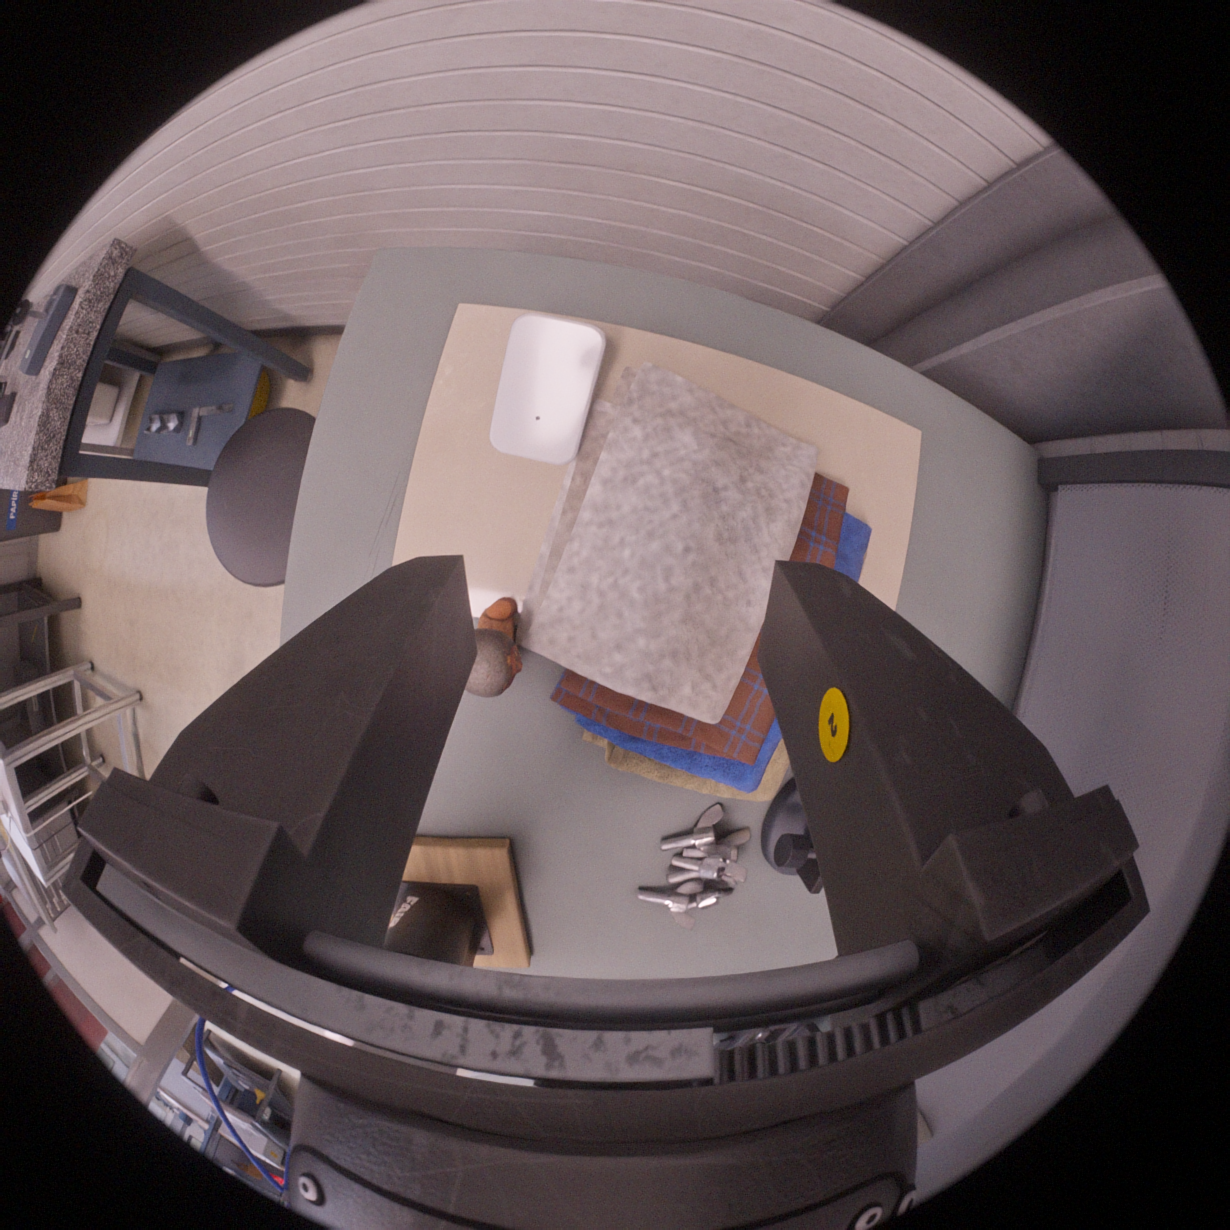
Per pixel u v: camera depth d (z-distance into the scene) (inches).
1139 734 8.54
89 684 41.17
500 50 7.44
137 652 46.40
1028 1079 4.46
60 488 35.10
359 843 2.12
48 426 10.87
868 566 14.52
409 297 12.74
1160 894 3.97
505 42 6.91
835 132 9.61
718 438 13.00
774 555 12.40
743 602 12.62
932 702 2.43
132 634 46.00
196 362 33.94
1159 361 4.23
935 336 18.50
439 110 11.34
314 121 9.74
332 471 13.51
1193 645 6.07
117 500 43.00
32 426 9.61
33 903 19.28
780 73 7.10
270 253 23.05
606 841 15.62
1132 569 9.04
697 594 12.53
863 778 2.24
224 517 24.62
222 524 24.66
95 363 13.53
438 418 13.36
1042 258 8.76
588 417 13.38
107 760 48.49
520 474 13.73
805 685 3.19
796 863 12.66
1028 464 14.28
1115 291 3.92
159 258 17.34
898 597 14.82
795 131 10.46
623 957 16.53
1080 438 12.52
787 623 3.61
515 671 12.28
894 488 14.18
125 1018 21.74
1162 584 7.38
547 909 16.00
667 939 16.45
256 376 35.00
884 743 2.19
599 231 22.42
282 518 24.95
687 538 12.41
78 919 31.49
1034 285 10.04
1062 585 13.05
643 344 13.27
